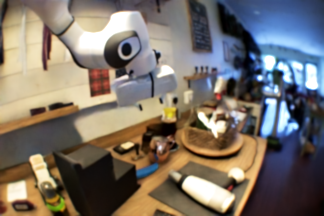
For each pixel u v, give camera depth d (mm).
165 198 481
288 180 1047
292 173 1102
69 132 748
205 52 1414
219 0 1716
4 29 425
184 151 768
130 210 448
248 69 2812
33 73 574
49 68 617
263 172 1457
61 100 680
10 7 403
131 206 466
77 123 769
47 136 677
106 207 409
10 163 555
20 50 439
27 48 530
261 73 2891
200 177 554
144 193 523
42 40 534
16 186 511
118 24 345
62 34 336
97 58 350
